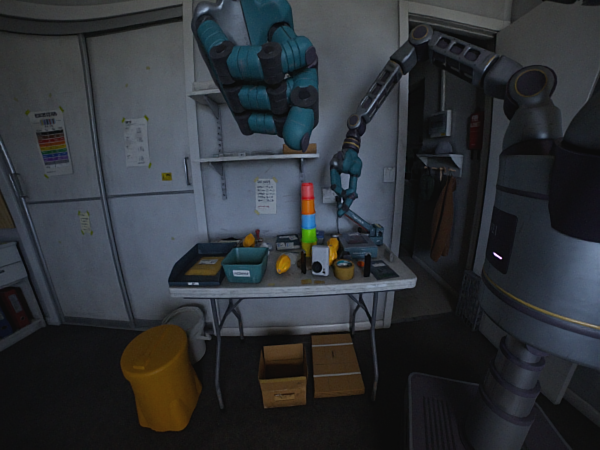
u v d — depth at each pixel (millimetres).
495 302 514
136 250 1549
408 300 2034
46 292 1517
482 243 1538
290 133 203
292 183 1432
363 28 1231
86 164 1346
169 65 1277
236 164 1388
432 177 2352
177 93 1321
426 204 2550
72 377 1172
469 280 1605
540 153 473
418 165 3704
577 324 360
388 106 1345
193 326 1351
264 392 1103
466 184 1846
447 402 817
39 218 1412
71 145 1308
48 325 1588
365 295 1645
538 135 485
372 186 1459
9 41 1147
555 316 380
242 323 1655
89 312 1619
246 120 264
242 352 1513
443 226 2022
